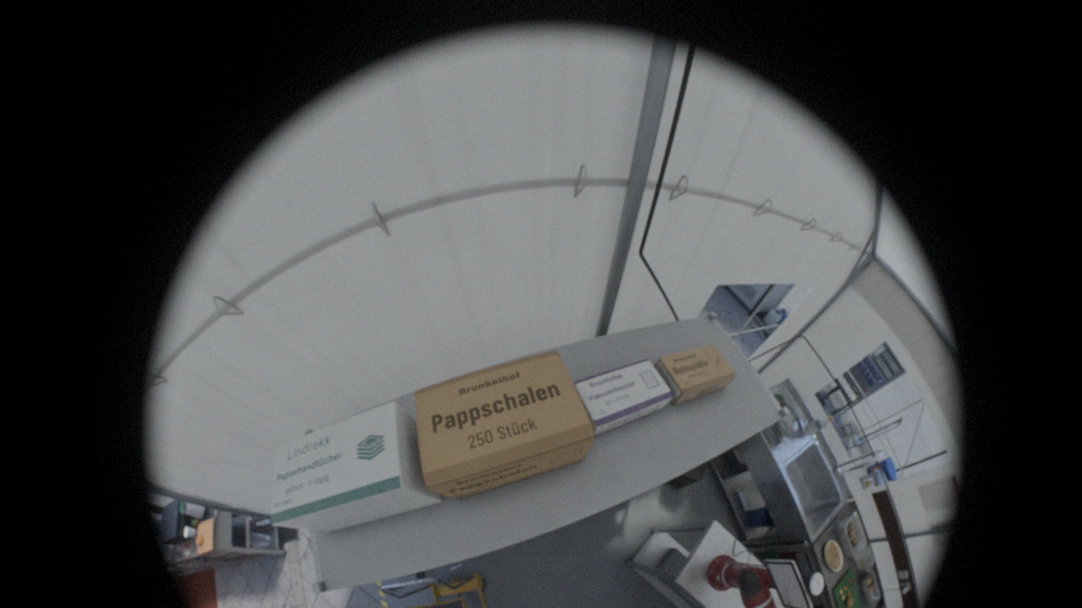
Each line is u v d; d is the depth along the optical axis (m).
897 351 0.751
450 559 0.453
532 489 0.519
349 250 0.305
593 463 0.545
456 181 0.288
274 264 0.241
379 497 0.352
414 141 0.205
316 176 0.176
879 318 0.805
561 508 0.505
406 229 0.325
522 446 0.400
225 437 0.444
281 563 1.689
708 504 2.141
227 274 0.191
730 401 0.625
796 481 1.610
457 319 0.561
